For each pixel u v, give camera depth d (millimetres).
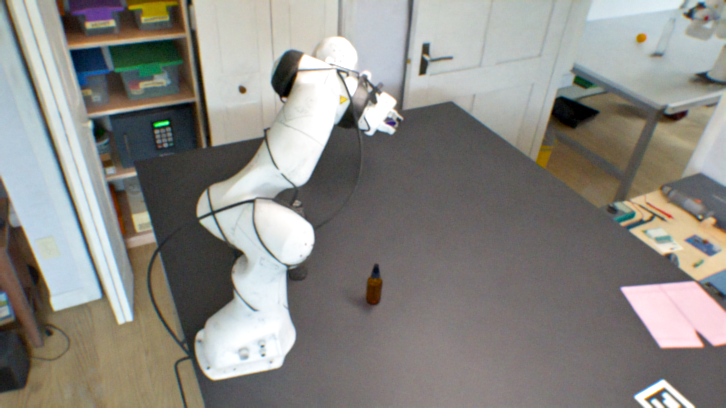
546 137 3504
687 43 3671
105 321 2396
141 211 2697
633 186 3492
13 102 1886
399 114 2164
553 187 1789
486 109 2792
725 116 2086
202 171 1766
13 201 2081
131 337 2332
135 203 2747
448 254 1493
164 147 2554
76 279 2404
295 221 971
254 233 967
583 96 4585
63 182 2154
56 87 1713
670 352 1252
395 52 2495
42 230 2201
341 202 1665
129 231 2759
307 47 2319
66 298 2422
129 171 2528
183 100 2437
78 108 1938
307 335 1242
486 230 1587
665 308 1361
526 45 2666
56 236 2244
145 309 2462
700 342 1277
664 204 2045
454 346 1236
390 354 1210
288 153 992
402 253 1487
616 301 1377
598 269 1472
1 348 1988
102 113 2306
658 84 3067
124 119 2398
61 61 1781
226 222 996
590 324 1310
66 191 2178
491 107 2801
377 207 1653
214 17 2076
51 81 1697
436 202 1689
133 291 2548
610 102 4522
